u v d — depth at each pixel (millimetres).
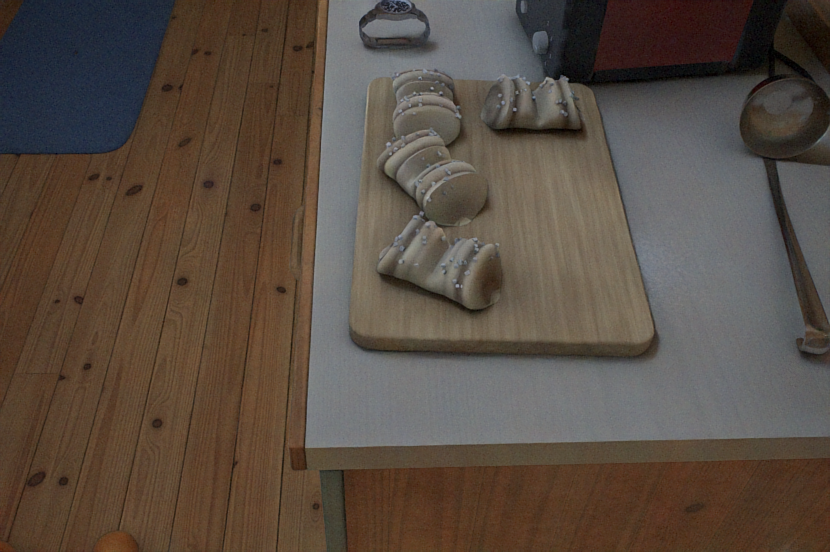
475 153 789
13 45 2568
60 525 1483
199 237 2013
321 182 778
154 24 2687
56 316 1822
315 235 729
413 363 633
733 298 694
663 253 728
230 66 2543
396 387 617
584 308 655
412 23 990
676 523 688
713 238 745
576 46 863
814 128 820
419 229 661
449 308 650
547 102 803
